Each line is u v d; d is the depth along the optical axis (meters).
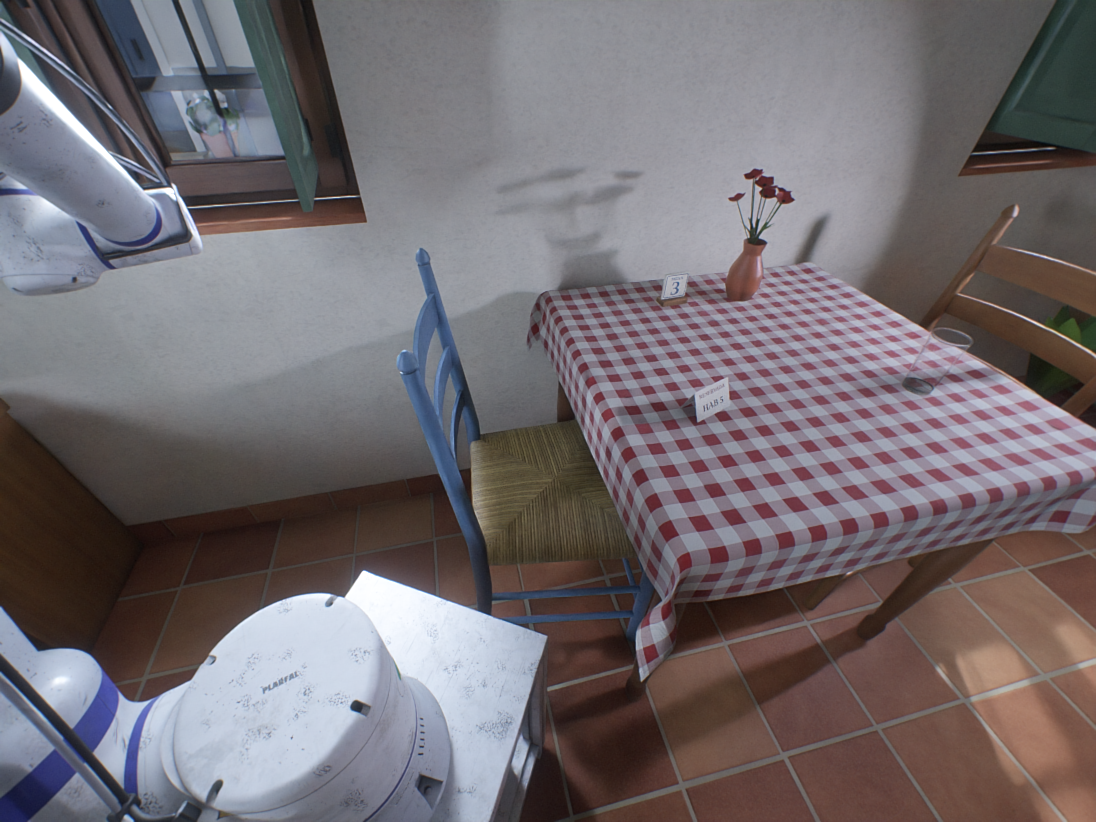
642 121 0.991
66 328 1.008
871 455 0.723
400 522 1.527
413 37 0.817
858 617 1.271
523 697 0.605
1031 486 0.671
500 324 1.241
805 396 0.838
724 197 1.148
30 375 1.058
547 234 1.107
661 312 1.085
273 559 1.428
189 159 0.952
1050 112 1.102
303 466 1.415
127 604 1.318
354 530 1.505
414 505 1.581
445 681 0.621
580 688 1.141
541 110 0.934
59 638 1.132
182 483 1.358
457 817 0.514
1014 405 0.813
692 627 1.254
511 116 0.929
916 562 1.367
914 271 1.442
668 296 1.104
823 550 0.632
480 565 0.921
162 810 0.317
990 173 1.266
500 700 0.603
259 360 1.155
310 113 0.927
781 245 1.276
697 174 1.095
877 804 0.968
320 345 1.164
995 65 1.077
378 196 0.971
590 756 1.035
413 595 0.715
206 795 0.313
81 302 0.980
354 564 1.412
